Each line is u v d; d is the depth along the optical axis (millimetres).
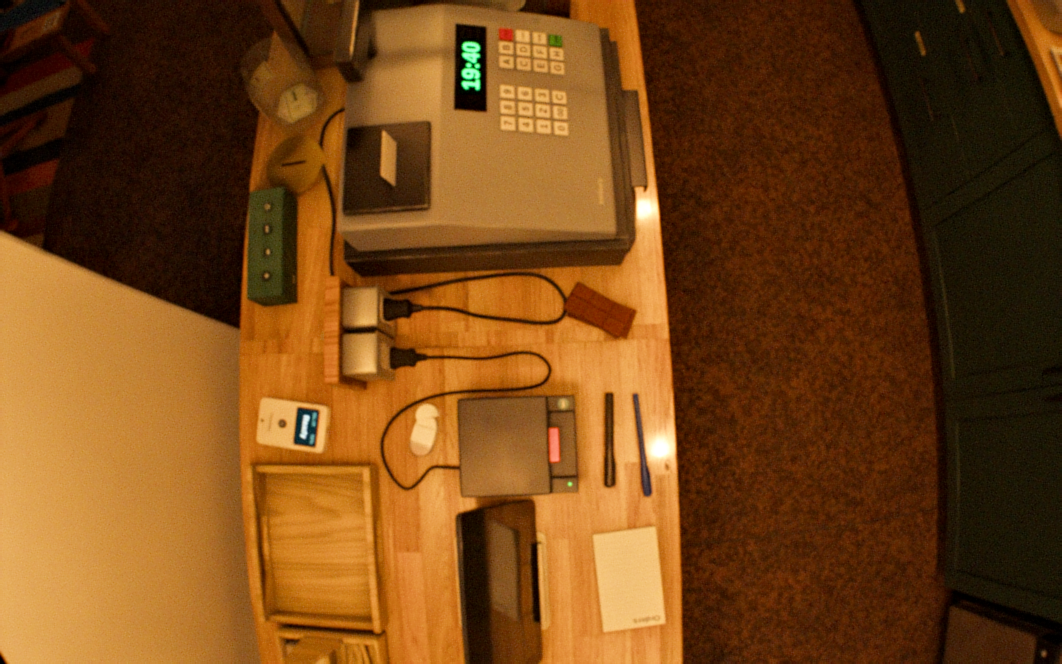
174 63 2057
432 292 963
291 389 938
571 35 884
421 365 945
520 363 946
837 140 1992
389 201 769
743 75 2029
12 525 418
